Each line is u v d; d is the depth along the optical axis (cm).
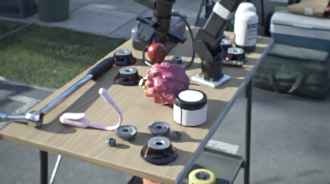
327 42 316.6
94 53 362.3
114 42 386.2
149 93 126.5
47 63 348.6
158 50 154.3
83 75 148.7
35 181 227.4
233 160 201.2
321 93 297.4
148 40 142.2
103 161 109.1
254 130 269.1
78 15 447.2
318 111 288.7
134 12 455.9
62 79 324.8
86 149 112.8
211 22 135.9
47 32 404.6
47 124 122.7
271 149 252.4
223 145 255.3
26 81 321.1
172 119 125.3
